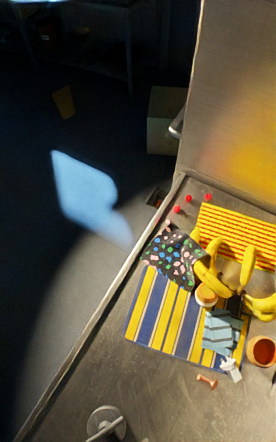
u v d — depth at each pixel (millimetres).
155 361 642
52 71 2726
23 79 2684
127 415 582
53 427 567
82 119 2310
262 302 632
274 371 615
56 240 1748
